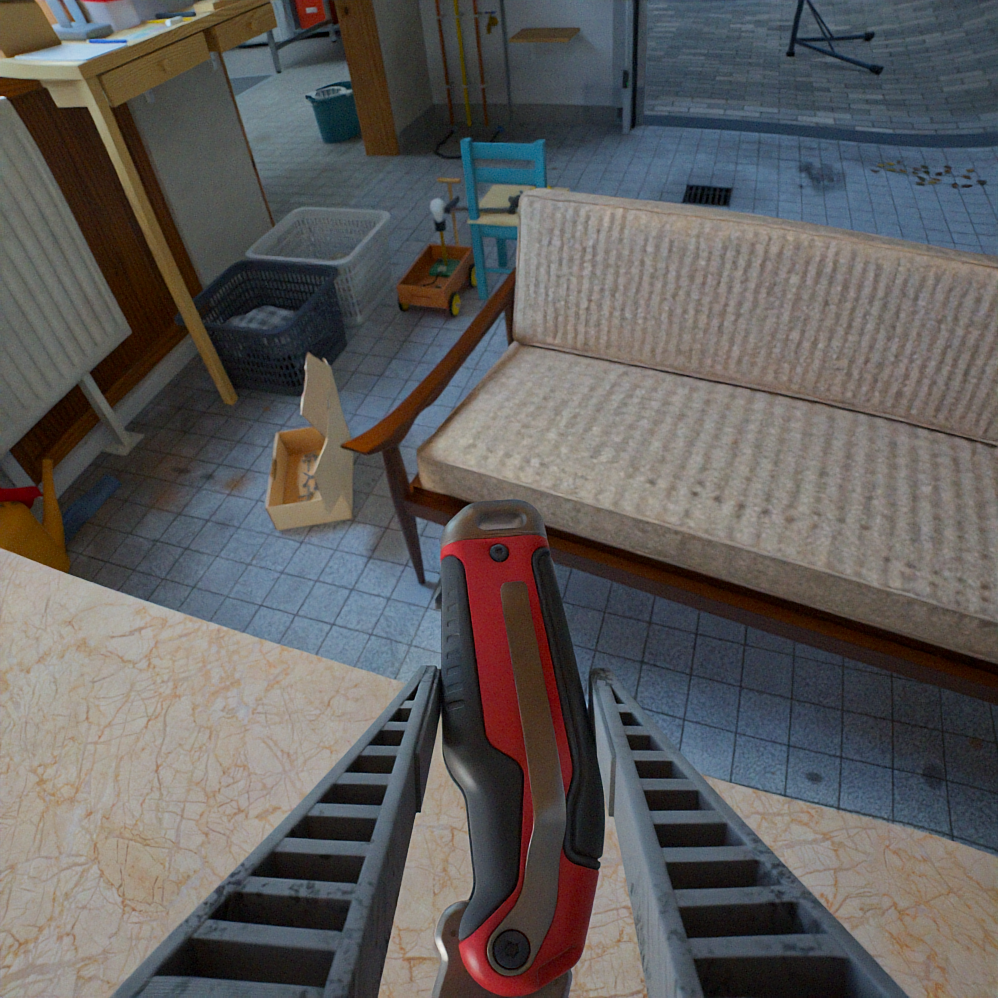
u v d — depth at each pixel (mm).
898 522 1077
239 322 2152
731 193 2969
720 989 75
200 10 1780
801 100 3769
